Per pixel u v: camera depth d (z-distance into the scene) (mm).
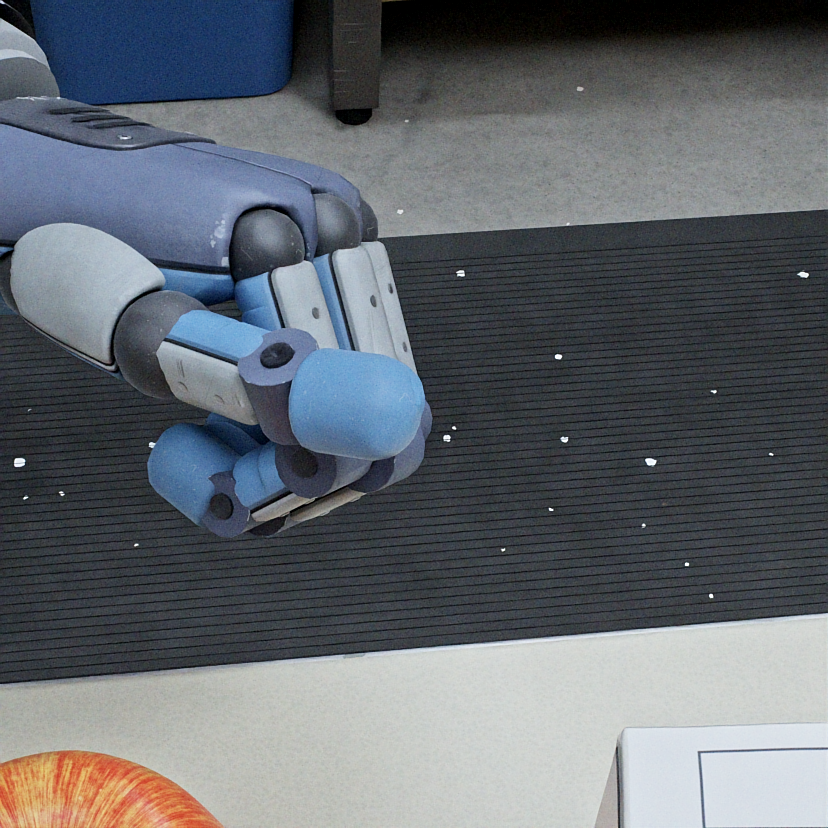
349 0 1661
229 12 1708
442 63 1822
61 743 427
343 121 1758
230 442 393
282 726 432
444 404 1531
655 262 1647
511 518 1456
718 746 360
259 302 362
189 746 427
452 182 1711
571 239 1664
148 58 1732
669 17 1880
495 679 442
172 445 380
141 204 368
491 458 1495
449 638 1382
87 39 1710
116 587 1404
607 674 443
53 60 1728
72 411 1516
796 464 1501
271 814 417
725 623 455
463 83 1803
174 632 1379
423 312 1599
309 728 431
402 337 396
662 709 437
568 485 1479
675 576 1424
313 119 1763
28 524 1440
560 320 1596
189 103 1773
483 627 1388
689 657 447
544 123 1768
